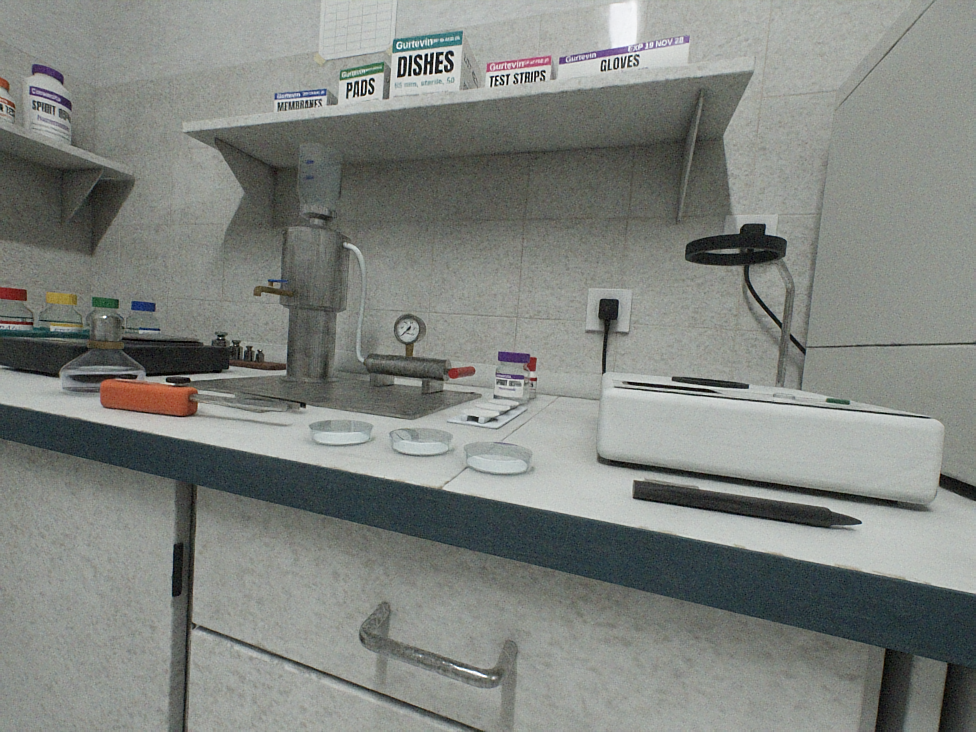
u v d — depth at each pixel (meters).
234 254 1.130
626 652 0.270
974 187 0.370
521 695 0.292
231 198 1.128
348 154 0.953
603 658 0.274
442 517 0.279
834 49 0.715
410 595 0.317
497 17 0.893
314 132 0.859
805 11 0.726
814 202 0.730
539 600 0.286
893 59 0.509
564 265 0.864
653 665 0.265
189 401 0.429
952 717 0.231
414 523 0.286
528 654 0.290
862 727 0.247
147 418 0.412
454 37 0.755
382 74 0.823
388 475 0.299
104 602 0.425
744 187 0.762
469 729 0.311
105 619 0.425
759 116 0.752
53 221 1.213
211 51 1.136
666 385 0.409
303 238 0.693
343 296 0.744
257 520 0.360
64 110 1.111
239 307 1.131
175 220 1.193
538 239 0.879
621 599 0.270
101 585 0.425
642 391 0.356
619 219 0.829
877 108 0.534
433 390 0.715
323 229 0.700
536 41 0.868
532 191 0.880
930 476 0.301
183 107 1.171
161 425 0.389
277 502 0.322
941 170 0.412
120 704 0.422
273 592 0.357
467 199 0.924
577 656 0.280
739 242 0.439
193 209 1.171
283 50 1.064
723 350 0.780
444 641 0.309
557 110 0.711
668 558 0.237
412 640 0.318
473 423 0.493
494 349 0.915
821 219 0.661
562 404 0.738
